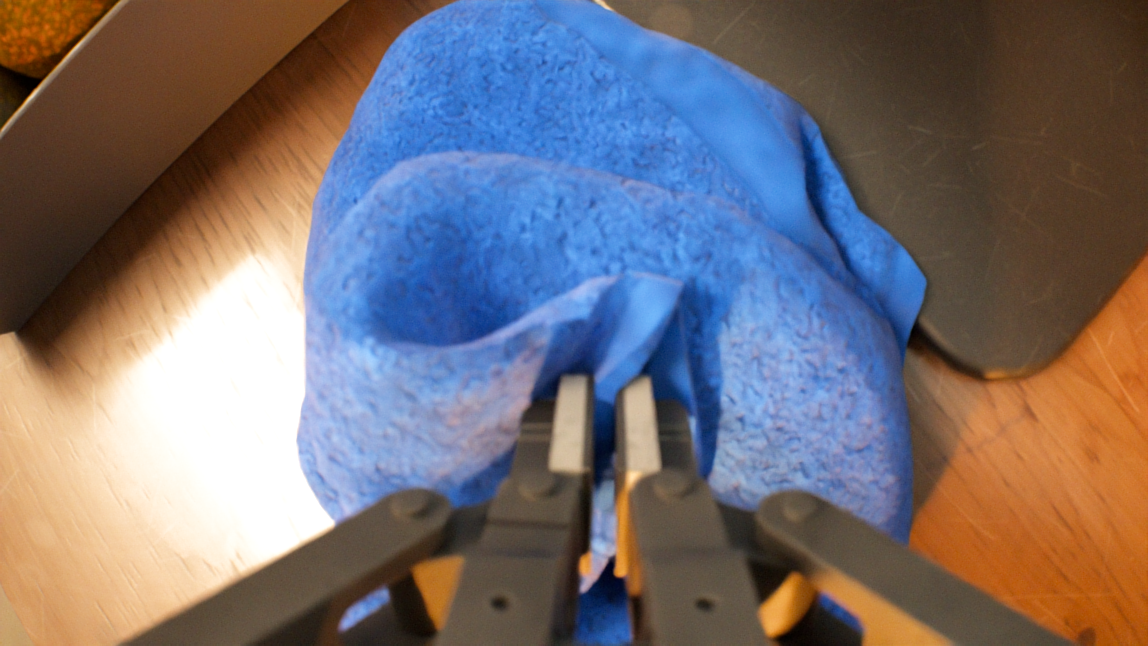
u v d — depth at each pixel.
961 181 0.204
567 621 0.115
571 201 0.161
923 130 0.208
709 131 0.195
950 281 0.201
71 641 0.237
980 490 0.202
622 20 0.205
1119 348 0.201
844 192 0.196
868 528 0.104
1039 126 0.203
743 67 0.219
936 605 0.088
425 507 0.110
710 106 0.194
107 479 0.243
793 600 0.107
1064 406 0.202
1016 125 0.204
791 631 0.109
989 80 0.207
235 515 0.234
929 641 0.084
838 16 0.217
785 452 0.169
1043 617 0.193
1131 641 0.186
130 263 0.254
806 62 0.216
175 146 0.250
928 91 0.210
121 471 0.243
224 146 0.255
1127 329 0.201
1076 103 0.202
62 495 0.246
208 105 0.246
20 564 0.245
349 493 0.144
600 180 0.165
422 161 0.159
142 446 0.243
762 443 0.168
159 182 0.257
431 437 0.140
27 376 0.255
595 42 0.205
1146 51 0.200
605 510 0.152
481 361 0.134
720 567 0.091
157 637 0.084
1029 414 0.203
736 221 0.165
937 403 0.208
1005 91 0.206
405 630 0.113
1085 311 0.193
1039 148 0.202
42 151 0.201
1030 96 0.205
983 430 0.205
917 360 0.211
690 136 0.198
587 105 0.209
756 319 0.162
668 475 0.116
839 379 0.168
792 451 0.169
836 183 0.197
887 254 0.195
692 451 0.134
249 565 0.231
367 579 0.098
